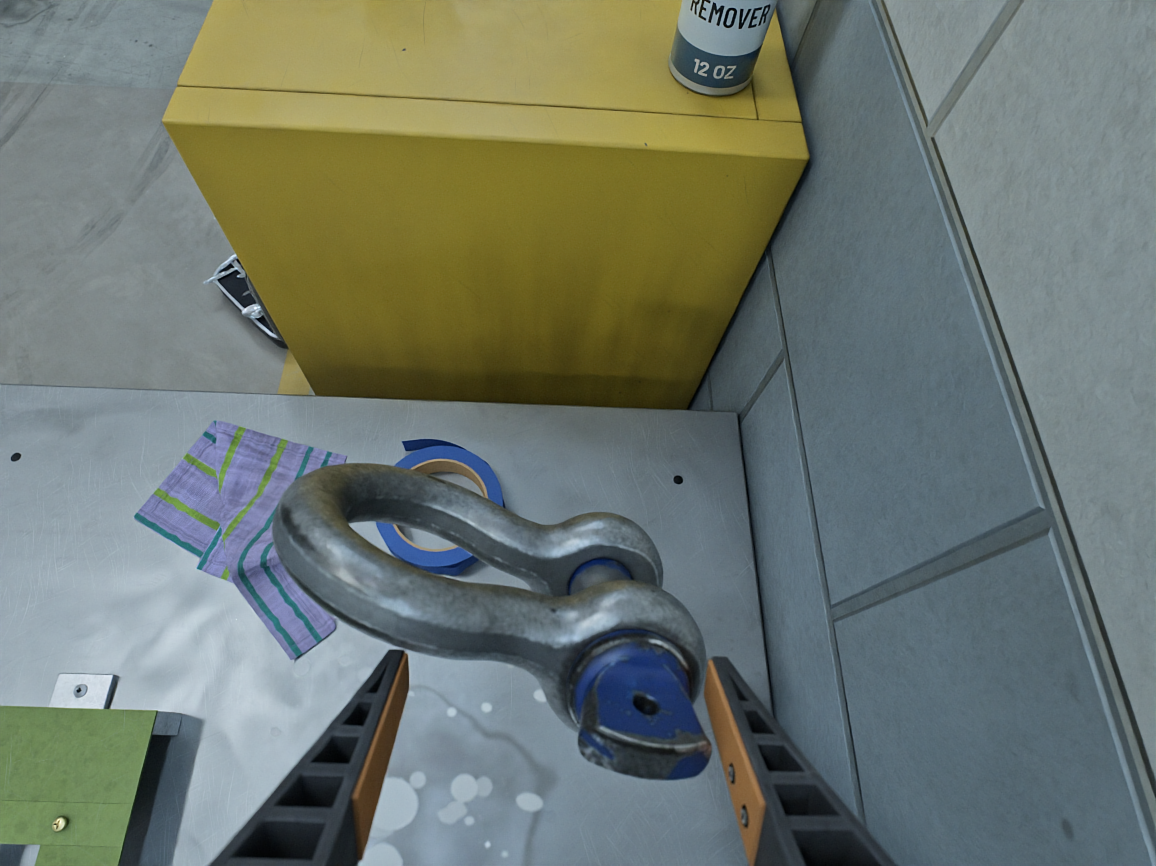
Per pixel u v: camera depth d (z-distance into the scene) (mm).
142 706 479
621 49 511
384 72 481
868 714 371
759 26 448
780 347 528
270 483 554
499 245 555
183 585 519
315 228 538
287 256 569
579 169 481
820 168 463
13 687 478
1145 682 205
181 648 498
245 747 471
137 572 522
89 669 487
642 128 471
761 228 533
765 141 473
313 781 129
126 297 1698
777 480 523
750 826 132
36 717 436
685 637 173
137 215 1823
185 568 525
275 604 514
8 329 1634
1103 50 229
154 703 480
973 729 284
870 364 385
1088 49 235
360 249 561
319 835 119
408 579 159
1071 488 237
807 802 133
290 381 1617
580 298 619
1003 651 268
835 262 435
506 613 167
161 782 458
